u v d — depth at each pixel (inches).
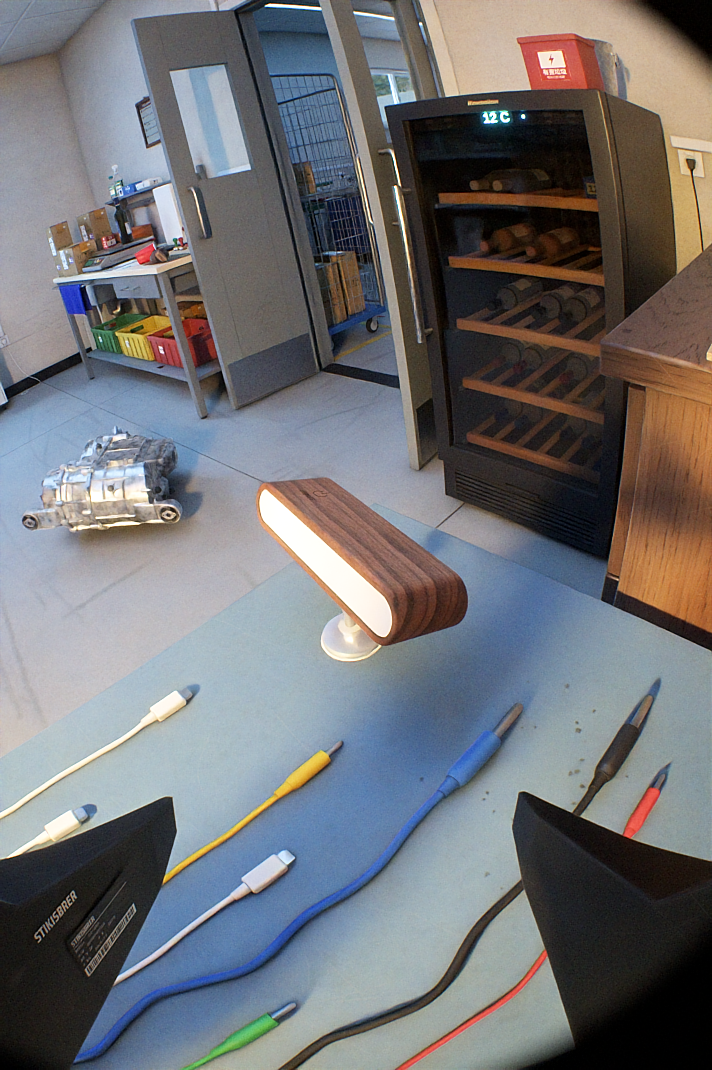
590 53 31.86
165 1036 6.96
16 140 134.37
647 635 12.77
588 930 2.35
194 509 84.67
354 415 99.30
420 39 57.11
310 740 13.14
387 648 15.09
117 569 76.10
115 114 124.56
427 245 53.59
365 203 63.34
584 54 31.41
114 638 64.59
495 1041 5.70
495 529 66.10
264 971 8.23
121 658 61.56
